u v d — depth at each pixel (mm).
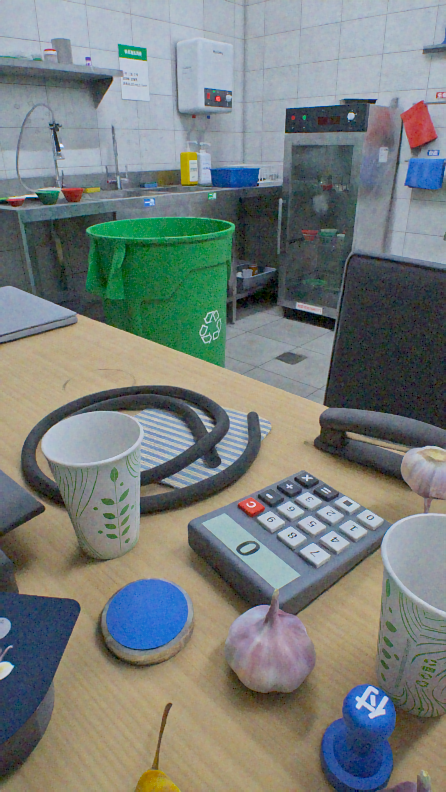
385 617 269
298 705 290
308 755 265
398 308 807
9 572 343
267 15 3050
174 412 616
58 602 290
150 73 2793
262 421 594
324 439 539
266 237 3716
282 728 278
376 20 2627
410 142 2648
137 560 398
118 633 322
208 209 2669
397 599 249
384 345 846
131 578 381
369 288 845
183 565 393
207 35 2996
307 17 2882
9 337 856
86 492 353
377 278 830
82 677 307
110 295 1782
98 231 2038
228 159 3488
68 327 930
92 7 2414
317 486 461
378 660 295
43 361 780
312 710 287
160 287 1789
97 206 2149
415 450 424
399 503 459
